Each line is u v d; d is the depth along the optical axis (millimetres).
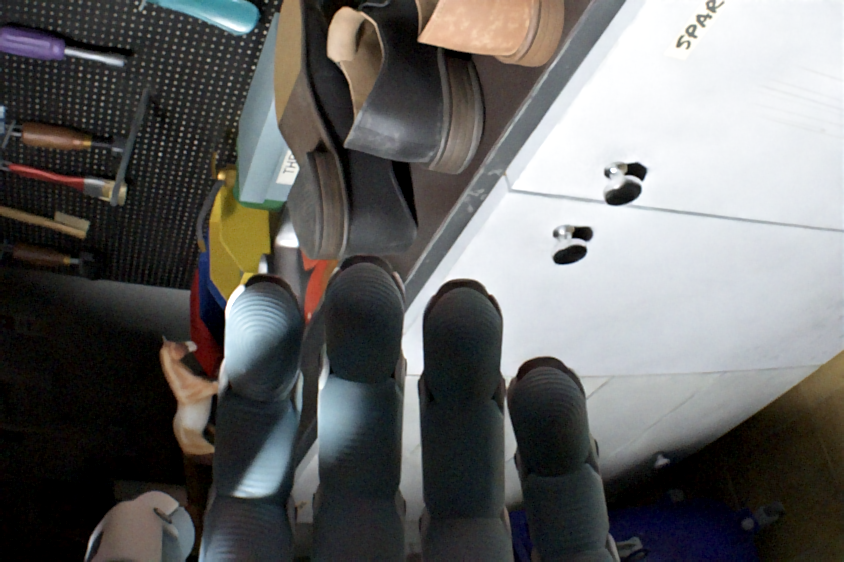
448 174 621
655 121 583
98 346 1565
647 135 594
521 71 541
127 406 1818
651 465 1344
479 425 137
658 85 553
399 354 143
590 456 130
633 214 674
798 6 520
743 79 568
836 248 827
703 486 1485
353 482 139
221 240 1100
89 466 2034
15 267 1244
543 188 616
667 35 516
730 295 849
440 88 573
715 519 1290
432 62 589
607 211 661
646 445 1231
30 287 1349
